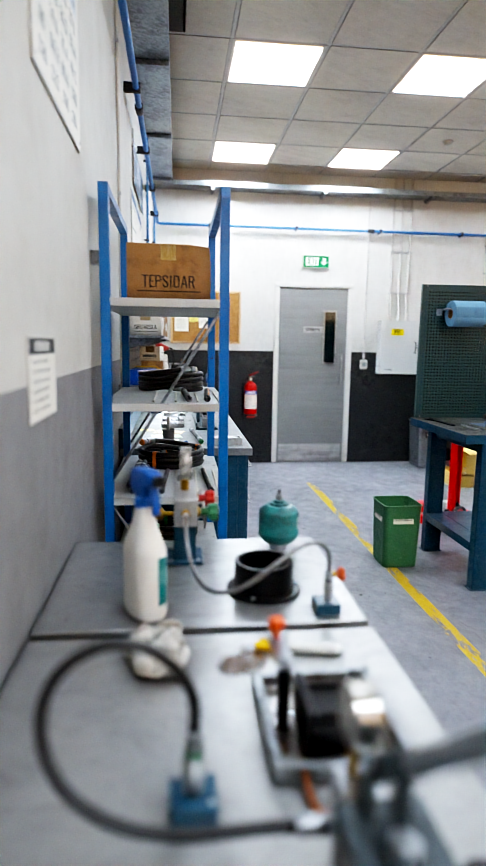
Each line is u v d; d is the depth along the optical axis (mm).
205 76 3988
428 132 4972
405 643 2667
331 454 6763
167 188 6073
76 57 1462
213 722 747
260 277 6360
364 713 519
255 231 6279
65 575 1208
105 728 732
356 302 6522
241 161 5824
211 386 2462
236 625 1006
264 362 6509
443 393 3780
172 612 1049
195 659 895
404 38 3459
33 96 1046
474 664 2499
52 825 585
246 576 1102
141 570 993
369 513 4719
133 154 3355
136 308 1845
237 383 6511
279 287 6390
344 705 552
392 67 3820
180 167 6072
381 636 2728
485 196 6280
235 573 1135
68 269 1380
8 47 890
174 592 1134
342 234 6389
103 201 1675
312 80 4046
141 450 2271
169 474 2145
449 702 2230
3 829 579
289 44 3535
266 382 6546
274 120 4754
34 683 826
